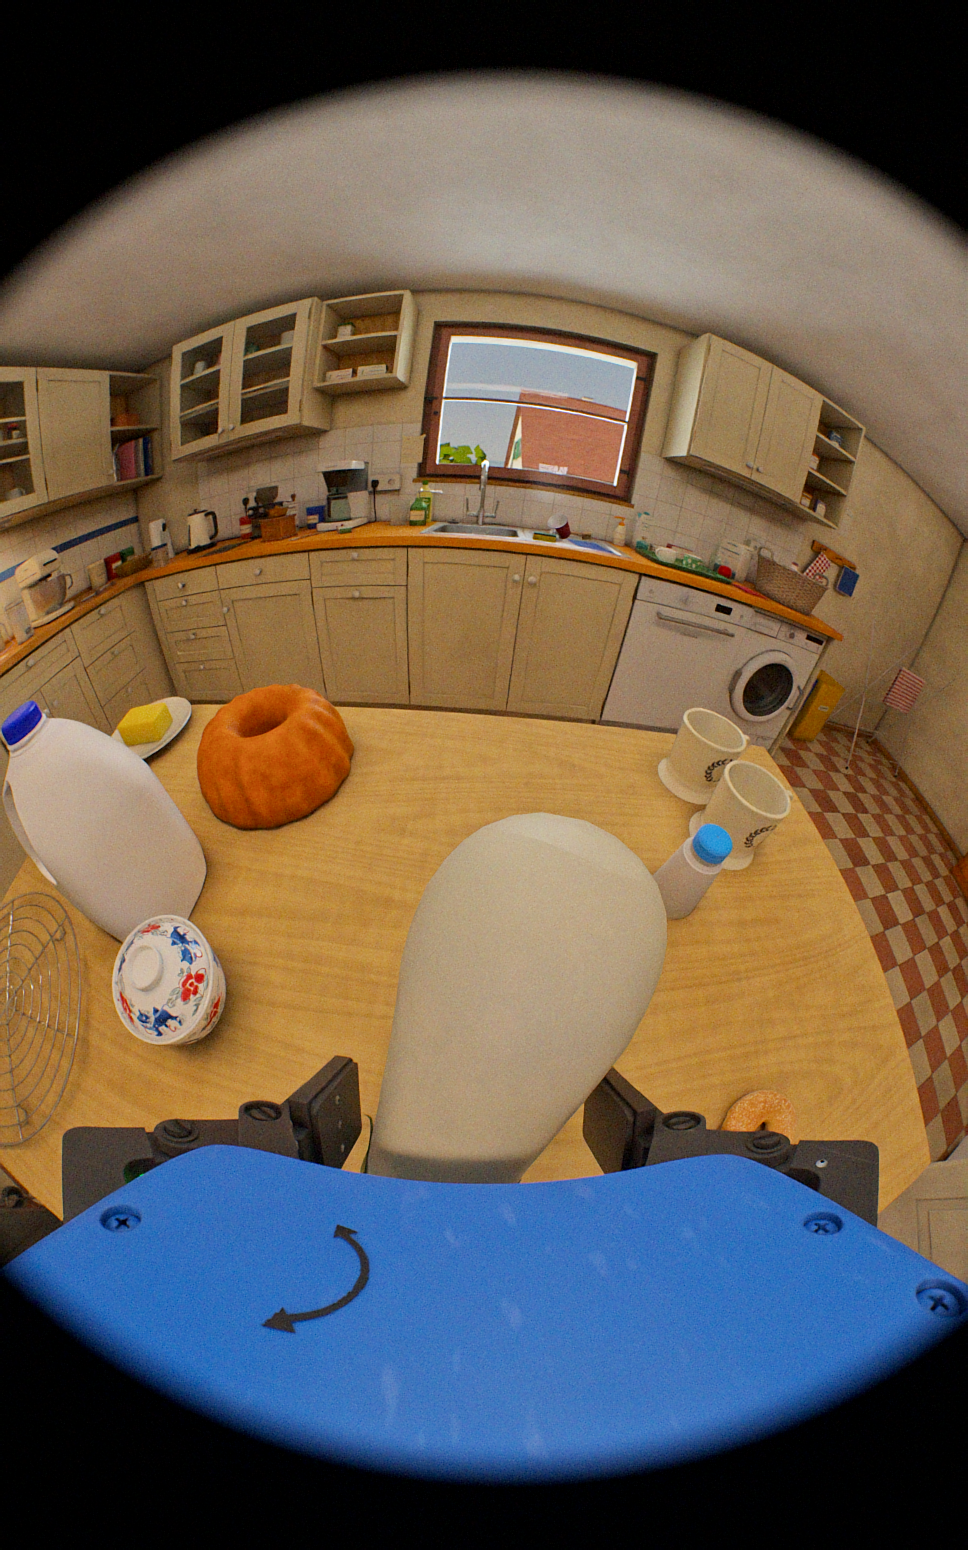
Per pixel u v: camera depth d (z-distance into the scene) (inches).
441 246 14.79
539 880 3.28
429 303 29.44
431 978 3.14
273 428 37.37
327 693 65.98
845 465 39.02
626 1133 2.40
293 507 52.54
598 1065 2.92
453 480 58.31
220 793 13.75
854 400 26.17
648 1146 2.13
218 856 13.82
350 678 64.41
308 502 57.95
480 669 64.37
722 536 64.01
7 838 20.39
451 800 18.22
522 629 59.03
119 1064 5.91
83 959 8.00
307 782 15.67
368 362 37.78
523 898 3.18
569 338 37.26
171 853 10.49
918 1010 30.82
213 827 14.86
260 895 13.00
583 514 63.65
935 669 68.44
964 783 58.83
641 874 3.56
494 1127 2.58
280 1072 8.32
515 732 22.78
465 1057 2.76
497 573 52.61
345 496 50.66
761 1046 10.16
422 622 57.70
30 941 6.91
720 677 64.97
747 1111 7.65
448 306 30.38
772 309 15.13
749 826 14.93
